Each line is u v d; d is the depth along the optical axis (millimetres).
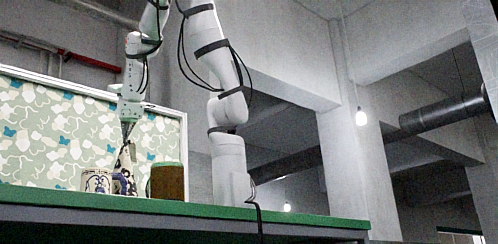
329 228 1311
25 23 4545
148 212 893
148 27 1288
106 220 834
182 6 4325
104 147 2049
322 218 1286
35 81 1896
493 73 246
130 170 1375
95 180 1209
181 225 949
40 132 1867
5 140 1760
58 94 1978
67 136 1936
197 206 983
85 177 1216
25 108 1850
